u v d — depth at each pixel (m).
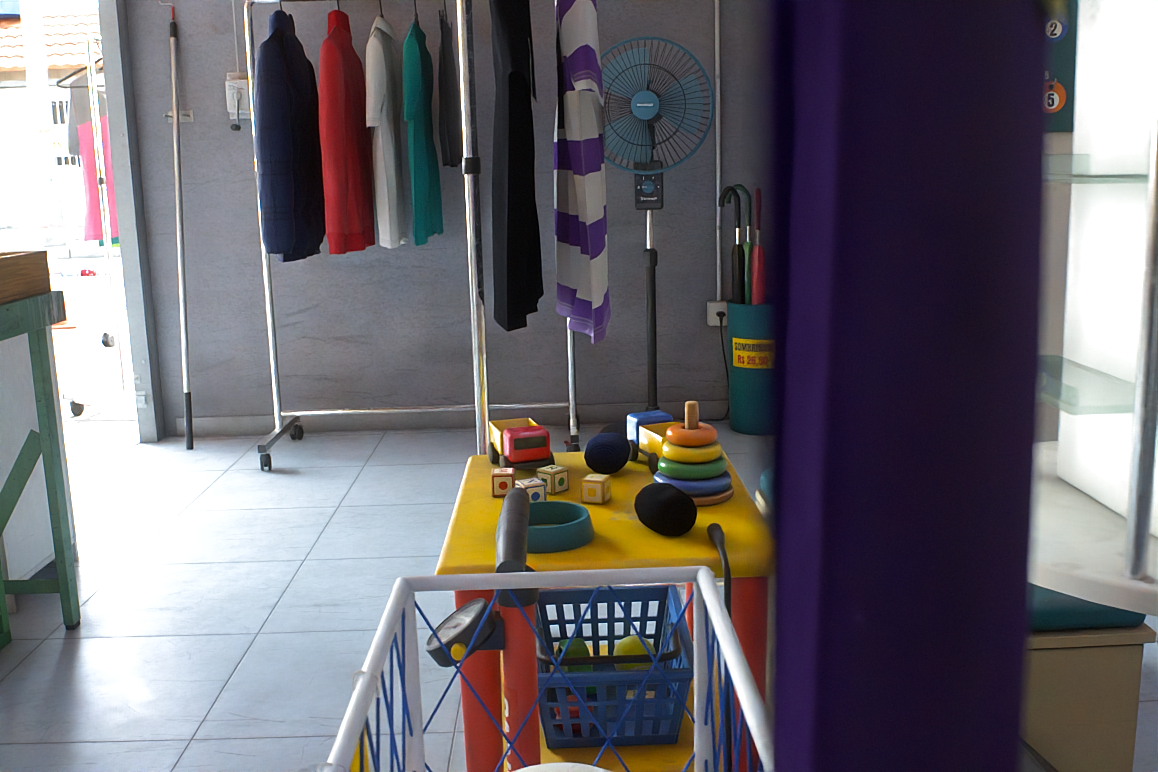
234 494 3.365
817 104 0.079
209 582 2.633
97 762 1.818
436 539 2.905
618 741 1.508
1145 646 2.140
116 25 3.781
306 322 4.084
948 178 0.108
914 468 0.106
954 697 0.132
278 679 2.113
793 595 0.095
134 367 4.004
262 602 2.501
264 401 4.135
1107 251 0.693
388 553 2.807
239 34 3.888
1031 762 1.034
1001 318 0.157
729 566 1.296
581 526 1.371
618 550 1.353
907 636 0.108
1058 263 3.010
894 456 0.100
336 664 2.174
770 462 0.092
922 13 0.097
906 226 0.097
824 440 0.080
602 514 1.496
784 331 0.091
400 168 3.659
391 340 4.105
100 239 4.606
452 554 1.355
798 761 0.085
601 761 1.475
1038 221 0.202
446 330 4.103
